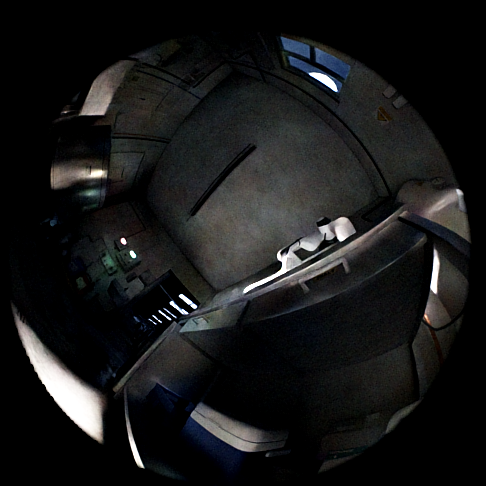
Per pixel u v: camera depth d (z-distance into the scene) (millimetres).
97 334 970
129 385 347
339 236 556
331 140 1098
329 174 1391
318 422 174
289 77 445
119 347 1637
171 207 2767
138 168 1998
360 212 1353
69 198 456
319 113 870
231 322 409
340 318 238
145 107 780
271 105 1097
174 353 763
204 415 212
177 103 1021
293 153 1454
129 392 277
